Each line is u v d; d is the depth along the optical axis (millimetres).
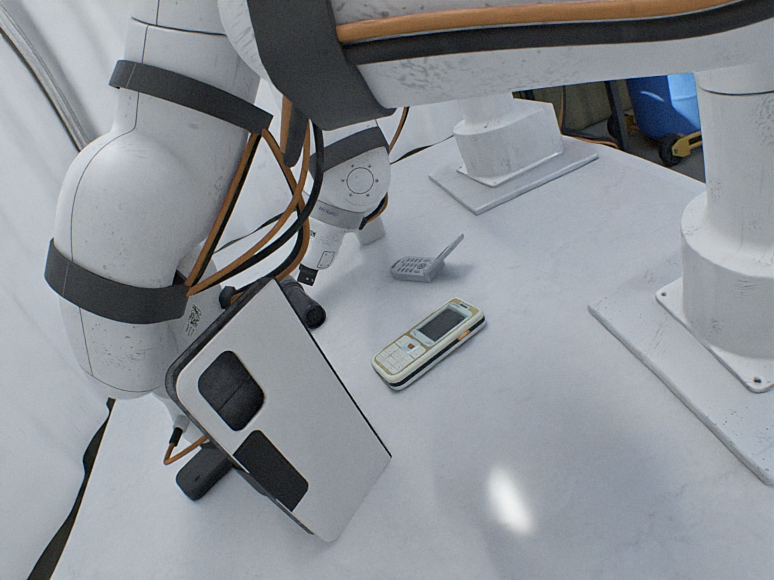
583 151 602
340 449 286
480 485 278
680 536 189
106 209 178
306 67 90
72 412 500
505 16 77
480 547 241
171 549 319
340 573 259
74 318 215
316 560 273
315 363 269
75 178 177
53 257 192
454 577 230
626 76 99
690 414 245
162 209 195
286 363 252
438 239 577
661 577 178
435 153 873
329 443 278
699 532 186
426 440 329
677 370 266
